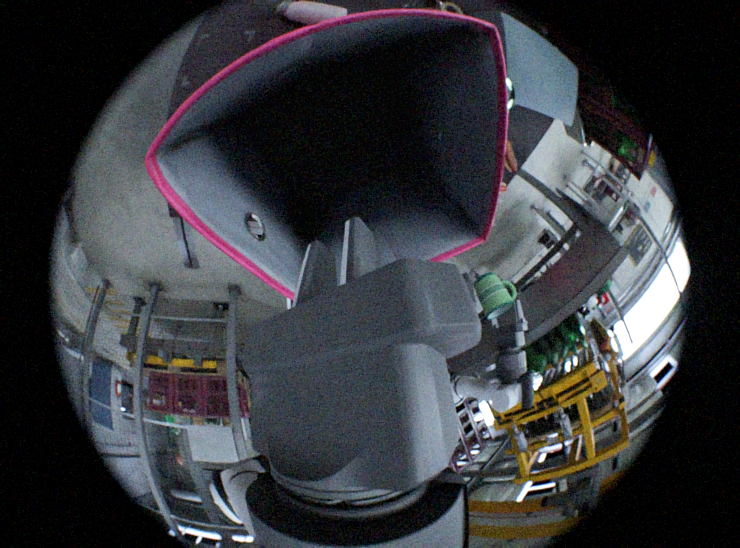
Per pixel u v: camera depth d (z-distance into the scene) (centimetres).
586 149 90.4
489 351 103.3
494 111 10.1
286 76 10.8
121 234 50.8
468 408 203.5
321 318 6.2
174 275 100.3
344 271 8.5
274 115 22.0
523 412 87.1
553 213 189.3
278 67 7.1
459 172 22.2
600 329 73.7
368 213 33.5
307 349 5.9
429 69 11.7
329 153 31.8
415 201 31.8
